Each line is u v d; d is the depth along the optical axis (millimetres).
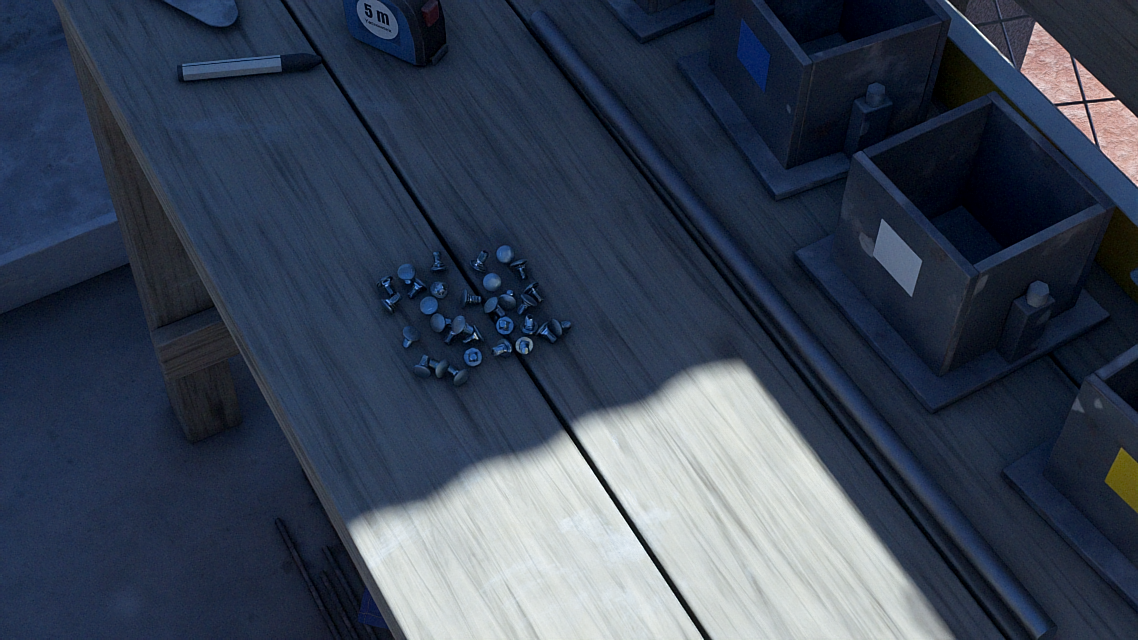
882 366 1075
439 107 1212
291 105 1211
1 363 2114
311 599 1916
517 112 1211
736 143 1187
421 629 953
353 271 1116
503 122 1204
